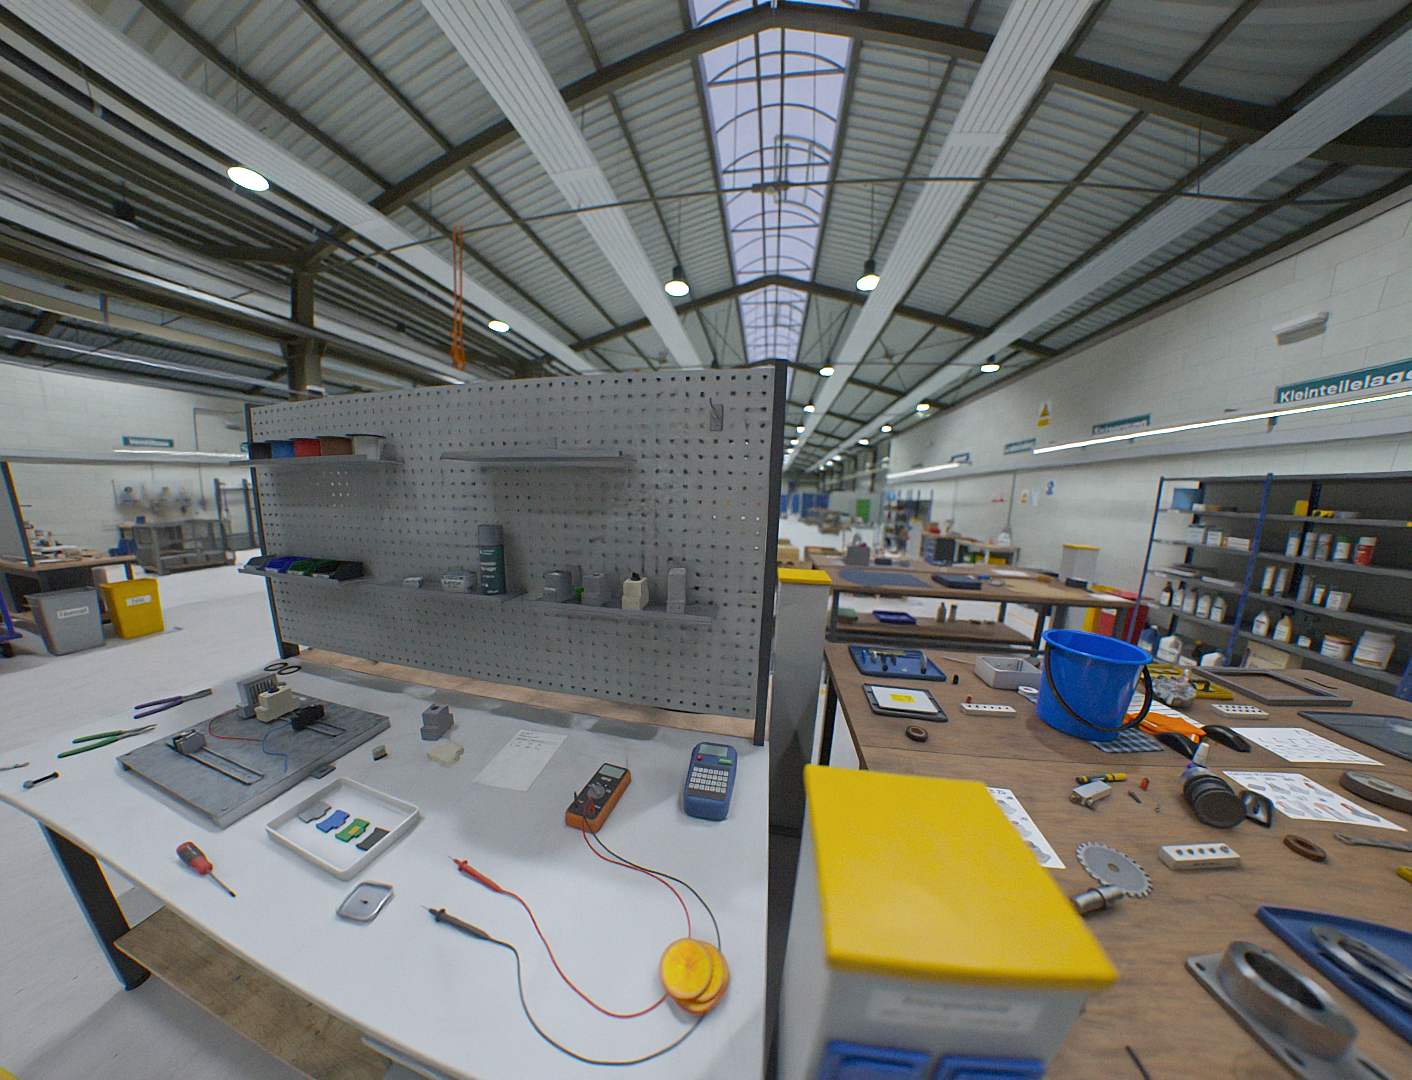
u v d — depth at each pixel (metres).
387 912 0.514
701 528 0.923
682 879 0.616
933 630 3.739
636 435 0.915
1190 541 2.993
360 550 1.144
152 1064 0.692
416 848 0.633
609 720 1.082
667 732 1.036
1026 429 6.049
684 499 0.919
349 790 0.741
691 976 0.449
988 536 7.117
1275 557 2.254
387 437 1.055
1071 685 0.970
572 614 1.030
